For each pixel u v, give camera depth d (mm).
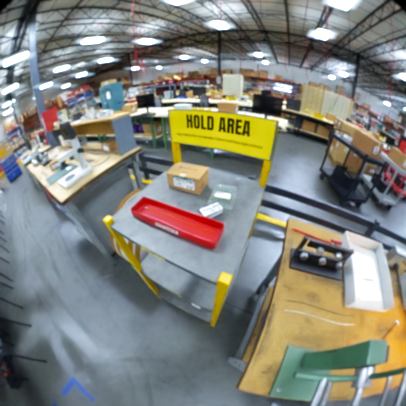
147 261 858
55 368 532
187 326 1010
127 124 1044
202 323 1027
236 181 736
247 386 255
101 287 1195
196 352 865
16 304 812
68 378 515
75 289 1140
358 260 483
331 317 357
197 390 650
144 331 963
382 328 246
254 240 1574
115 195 1269
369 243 502
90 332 882
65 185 806
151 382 674
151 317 1050
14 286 955
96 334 882
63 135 760
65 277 1211
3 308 685
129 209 612
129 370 719
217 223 517
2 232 1489
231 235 513
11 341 470
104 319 989
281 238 1574
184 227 538
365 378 70
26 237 1531
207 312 974
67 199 768
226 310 1096
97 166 1018
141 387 633
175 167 689
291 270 509
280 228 1672
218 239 480
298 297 433
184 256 461
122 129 1022
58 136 1620
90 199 1045
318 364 205
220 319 1046
